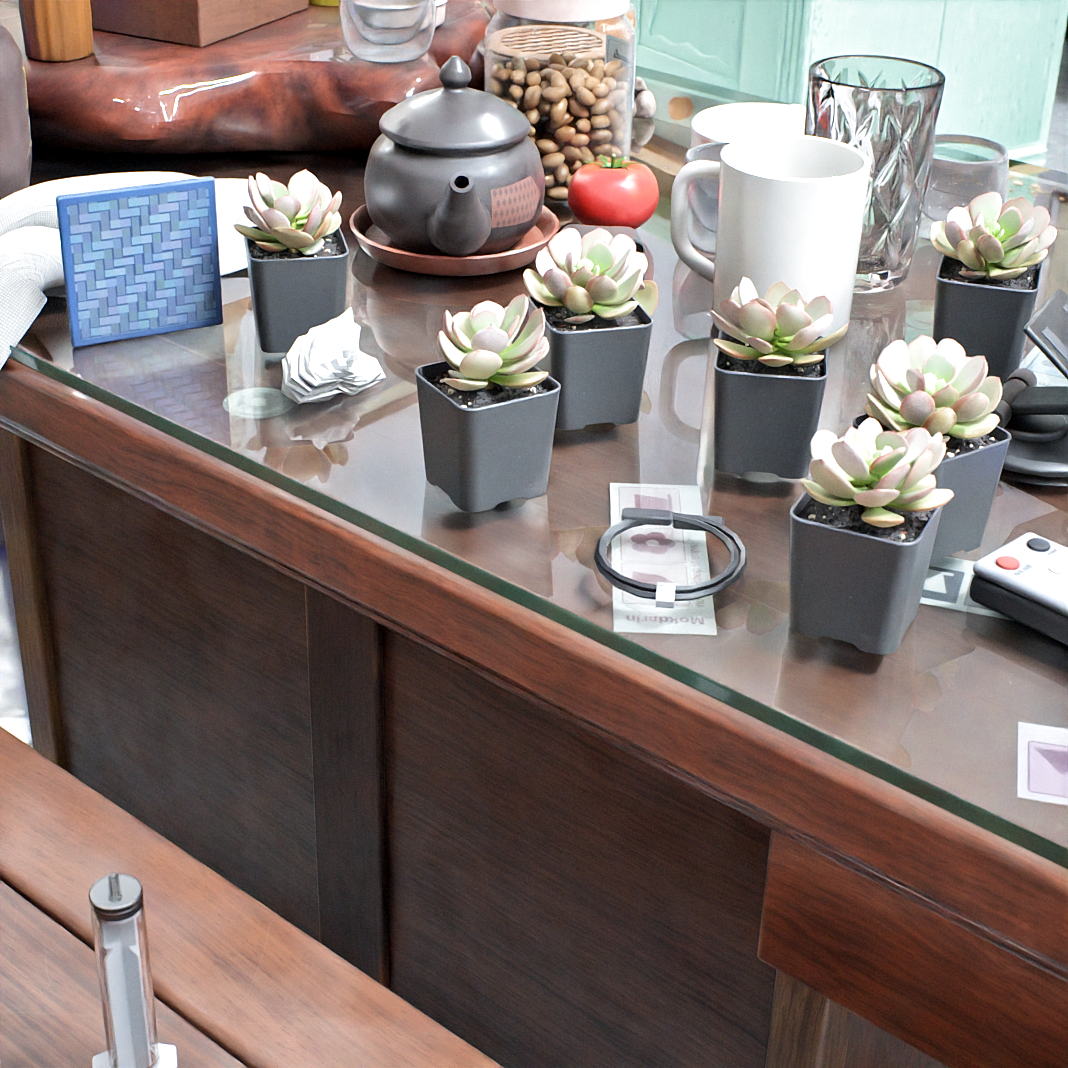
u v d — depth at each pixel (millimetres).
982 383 829
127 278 1022
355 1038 810
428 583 850
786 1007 928
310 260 1003
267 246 997
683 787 932
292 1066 794
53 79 1262
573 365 932
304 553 907
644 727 786
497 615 825
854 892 761
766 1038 959
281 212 1003
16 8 1409
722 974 964
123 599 1236
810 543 760
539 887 1043
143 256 1020
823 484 753
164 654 1227
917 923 743
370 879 1144
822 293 1030
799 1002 920
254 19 1369
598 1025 1052
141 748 1294
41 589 1303
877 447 768
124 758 1316
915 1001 760
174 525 1161
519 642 822
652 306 1026
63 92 1260
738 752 754
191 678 1214
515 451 866
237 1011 822
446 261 1123
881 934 759
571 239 949
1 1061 793
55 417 1018
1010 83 2652
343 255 1007
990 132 2673
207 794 1255
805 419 892
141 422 976
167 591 1195
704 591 803
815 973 794
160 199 1010
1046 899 674
